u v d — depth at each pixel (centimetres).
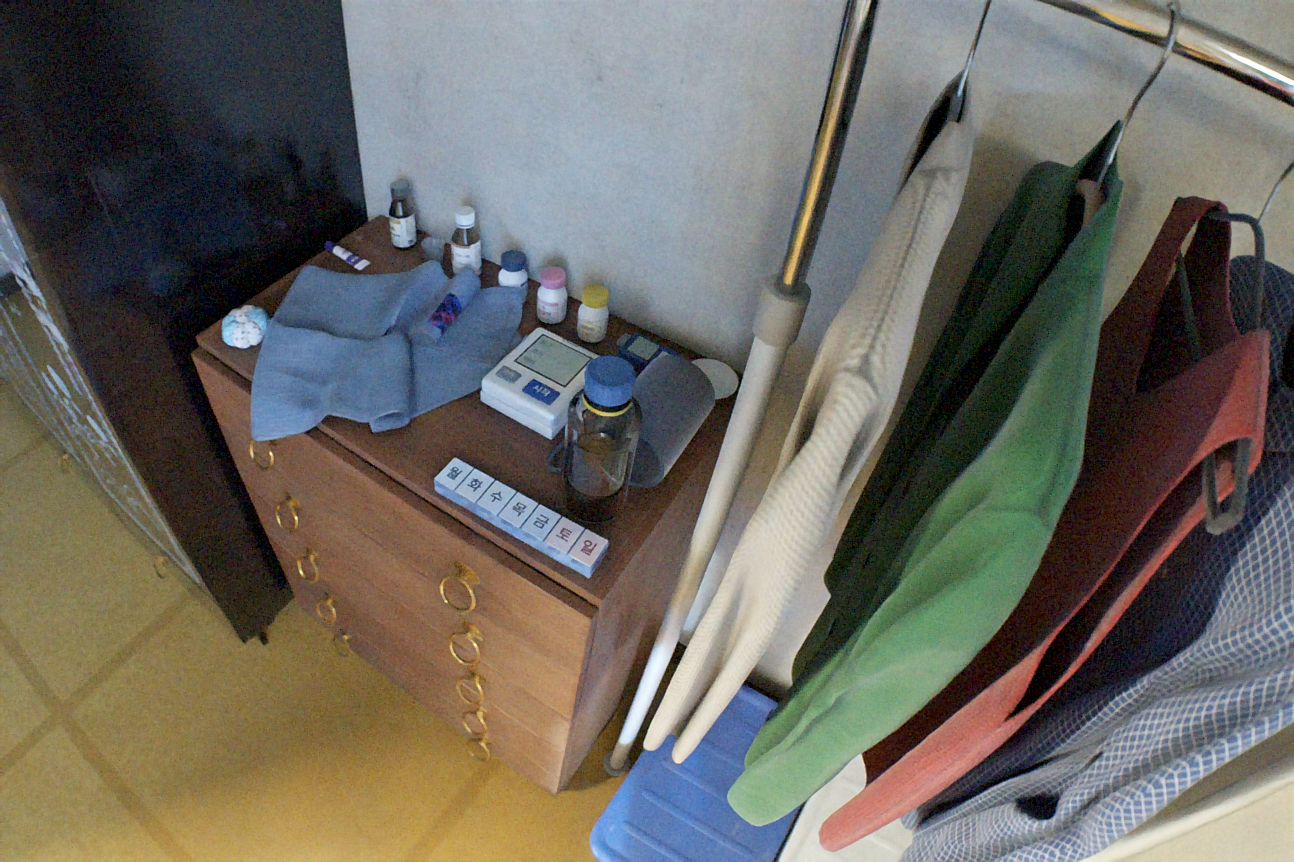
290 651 169.2
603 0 85.2
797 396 102.6
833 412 35.5
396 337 107.0
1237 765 58.5
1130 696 40.4
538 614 86.8
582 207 107.2
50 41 74.8
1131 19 31.6
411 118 117.6
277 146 113.6
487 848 136.7
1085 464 47.1
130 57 85.1
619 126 95.0
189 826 135.7
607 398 74.5
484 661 109.5
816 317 93.2
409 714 158.8
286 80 109.0
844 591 70.3
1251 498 35.5
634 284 109.7
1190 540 43.1
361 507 101.7
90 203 89.5
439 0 99.8
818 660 67.4
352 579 126.1
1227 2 44.4
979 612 34.9
